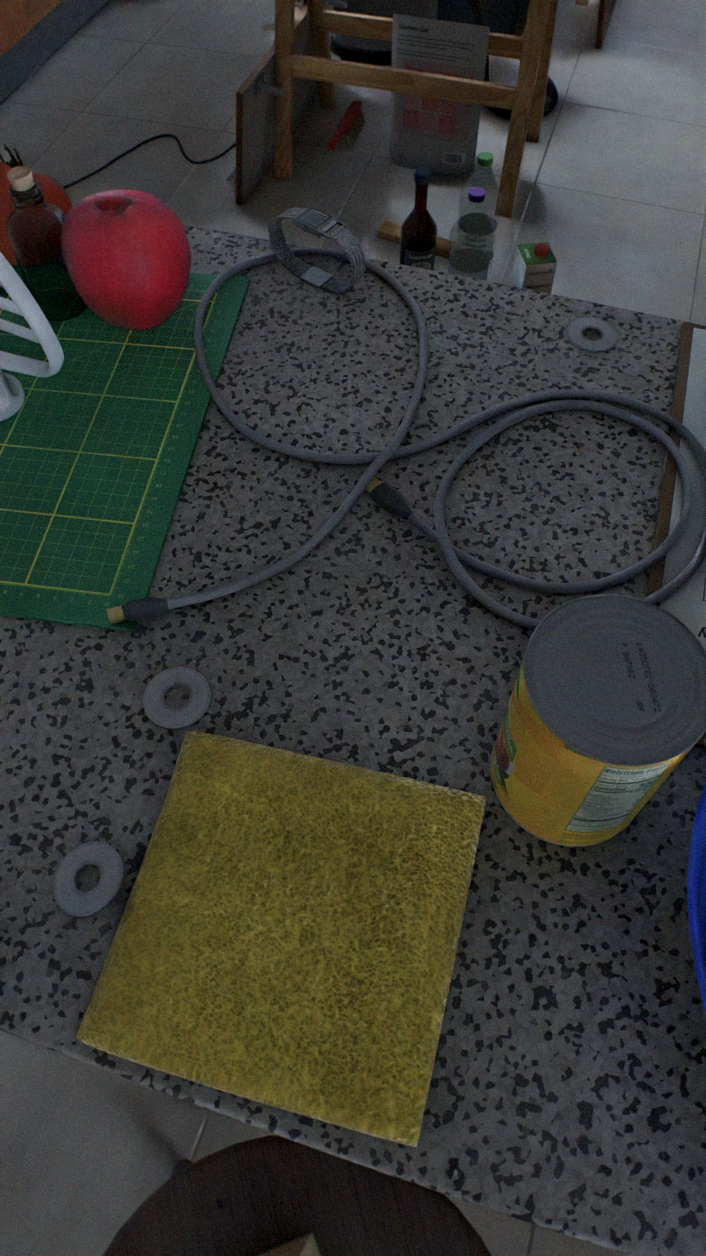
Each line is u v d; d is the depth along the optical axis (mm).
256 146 2155
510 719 370
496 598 476
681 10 2793
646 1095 349
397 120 2189
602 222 2157
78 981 375
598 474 522
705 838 345
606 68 2576
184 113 2452
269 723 439
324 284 614
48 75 2591
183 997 363
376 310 601
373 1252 533
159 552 491
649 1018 365
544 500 512
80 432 540
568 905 390
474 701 444
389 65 2484
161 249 520
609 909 389
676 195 2221
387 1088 340
